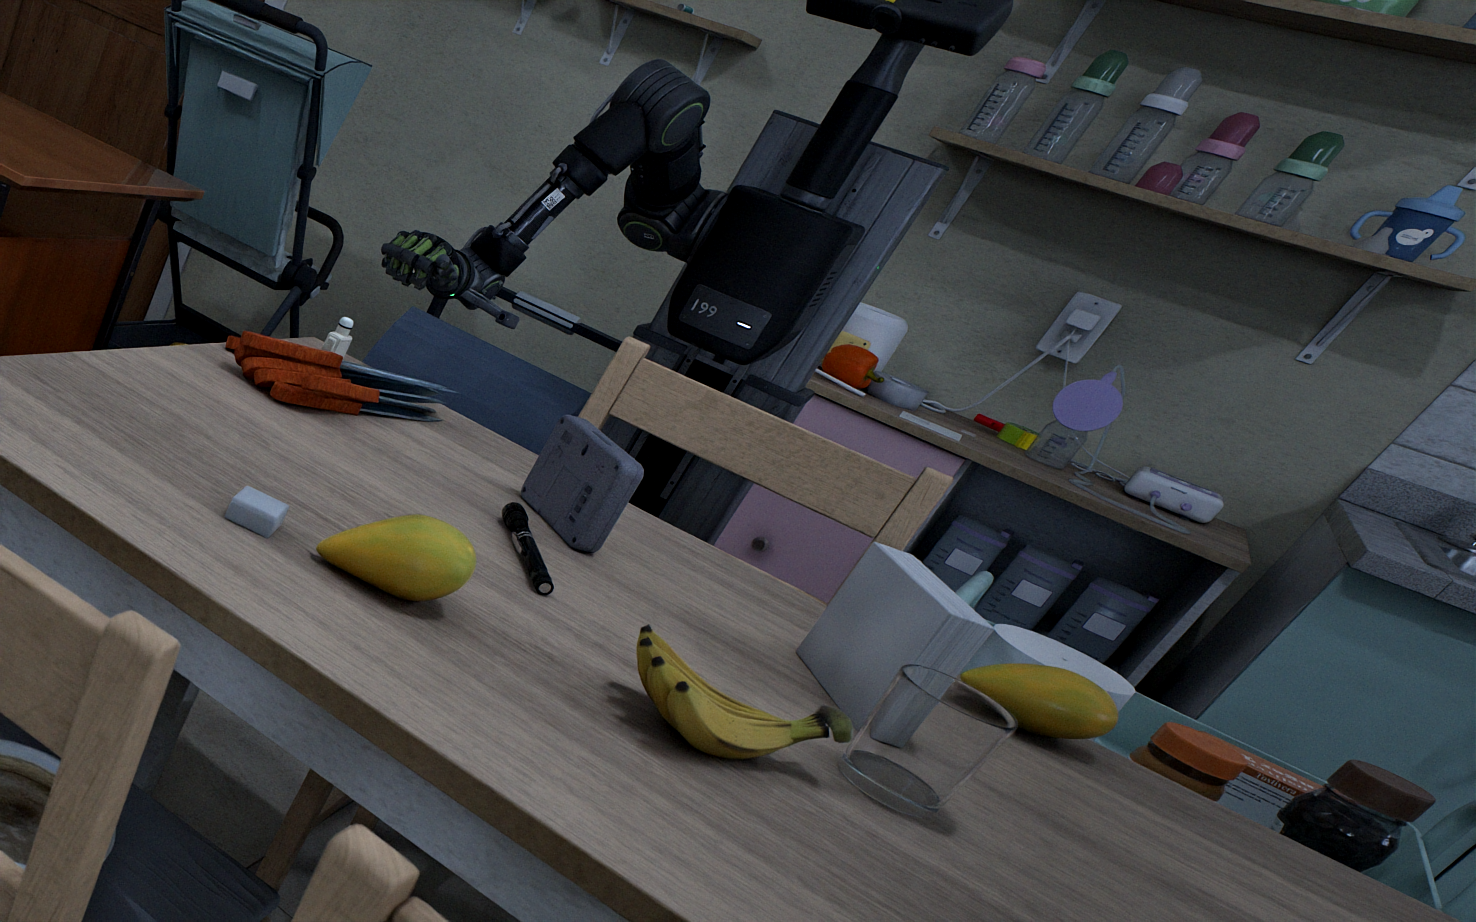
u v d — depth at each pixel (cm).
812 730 101.0
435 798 93.2
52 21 394.8
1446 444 234.2
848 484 168.0
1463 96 227.8
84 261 238.9
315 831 210.6
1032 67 246.0
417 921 52.9
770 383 203.5
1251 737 210.4
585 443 134.6
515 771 88.8
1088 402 237.4
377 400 150.0
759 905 83.9
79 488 106.8
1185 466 253.1
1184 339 250.5
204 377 144.4
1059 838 108.4
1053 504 264.0
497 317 177.8
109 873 111.3
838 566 254.7
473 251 182.5
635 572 133.3
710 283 189.7
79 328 249.1
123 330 325.6
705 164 292.7
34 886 72.4
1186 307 249.6
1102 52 251.3
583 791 89.5
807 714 114.6
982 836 104.0
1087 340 255.6
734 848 89.4
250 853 200.0
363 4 334.6
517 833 85.3
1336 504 238.2
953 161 266.4
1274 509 247.2
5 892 75.2
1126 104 250.4
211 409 135.5
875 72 177.9
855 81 179.8
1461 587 192.5
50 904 72.0
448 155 327.2
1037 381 263.8
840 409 250.3
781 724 101.0
